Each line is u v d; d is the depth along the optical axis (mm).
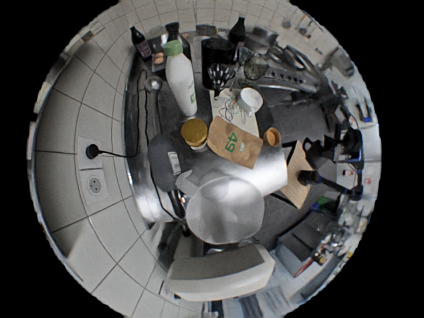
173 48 98
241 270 155
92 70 95
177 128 352
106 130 222
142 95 357
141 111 354
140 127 351
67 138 74
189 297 101
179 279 148
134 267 125
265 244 1200
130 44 246
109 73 185
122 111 293
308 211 1224
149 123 352
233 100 358
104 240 103
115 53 166
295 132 1277
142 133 351
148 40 247
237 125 354
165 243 254
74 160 96
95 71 110
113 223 162
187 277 158
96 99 159
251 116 333
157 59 314
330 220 511
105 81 179
